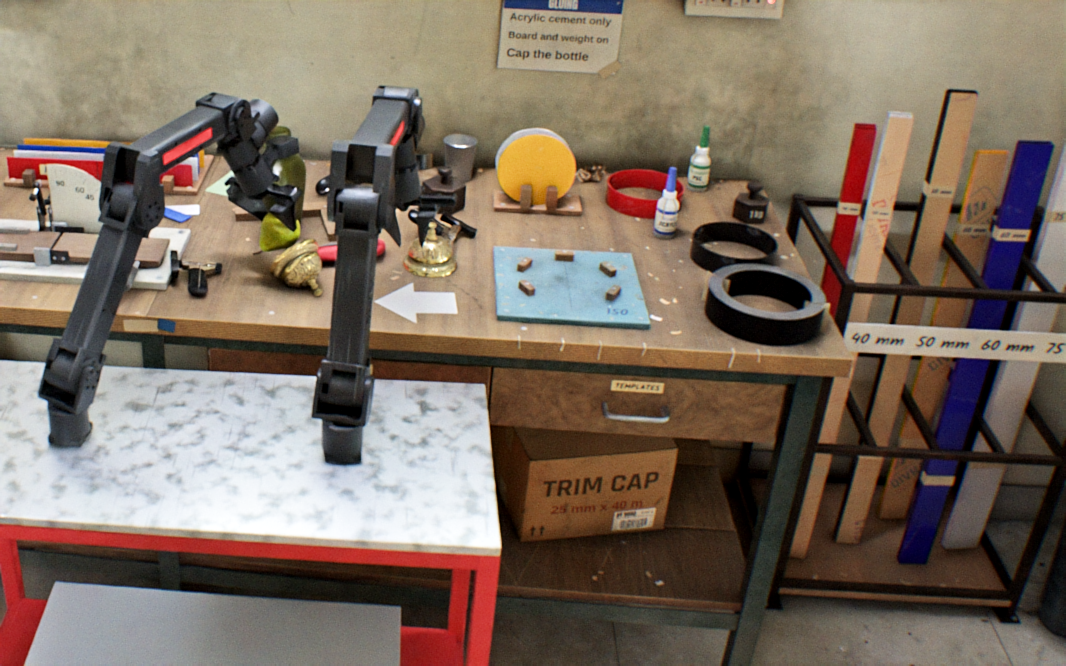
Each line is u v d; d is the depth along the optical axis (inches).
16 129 105.29
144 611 79.32
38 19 100.29
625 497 88.41
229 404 72.39
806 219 90.81
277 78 99.04
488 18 93.77
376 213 63.51
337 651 75.63
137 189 67.80
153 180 67.97
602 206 91.47
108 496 64.70
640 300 77.34
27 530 63.71
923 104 90.64
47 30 100.60
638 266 82.54
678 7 90.78
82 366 67.46
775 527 78.76
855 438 104.80
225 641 76.68
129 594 80.82
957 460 85.66
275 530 61.85
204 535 62.19
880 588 91.94
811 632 91.38
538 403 77.74
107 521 62.81
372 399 66.96
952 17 87.33
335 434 66.08
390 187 63.75
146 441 69.18
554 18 92.67
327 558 61.91
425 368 78.00
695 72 92.78
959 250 88.52
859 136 86.15
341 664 74.61
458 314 77.32
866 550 96.81
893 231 95.65
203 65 99.63
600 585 85.06
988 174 85.61
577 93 95.22
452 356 77.21
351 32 96.20
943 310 90.91
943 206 83.56
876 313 99.11
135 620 78.57
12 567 84.19
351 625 77.67
